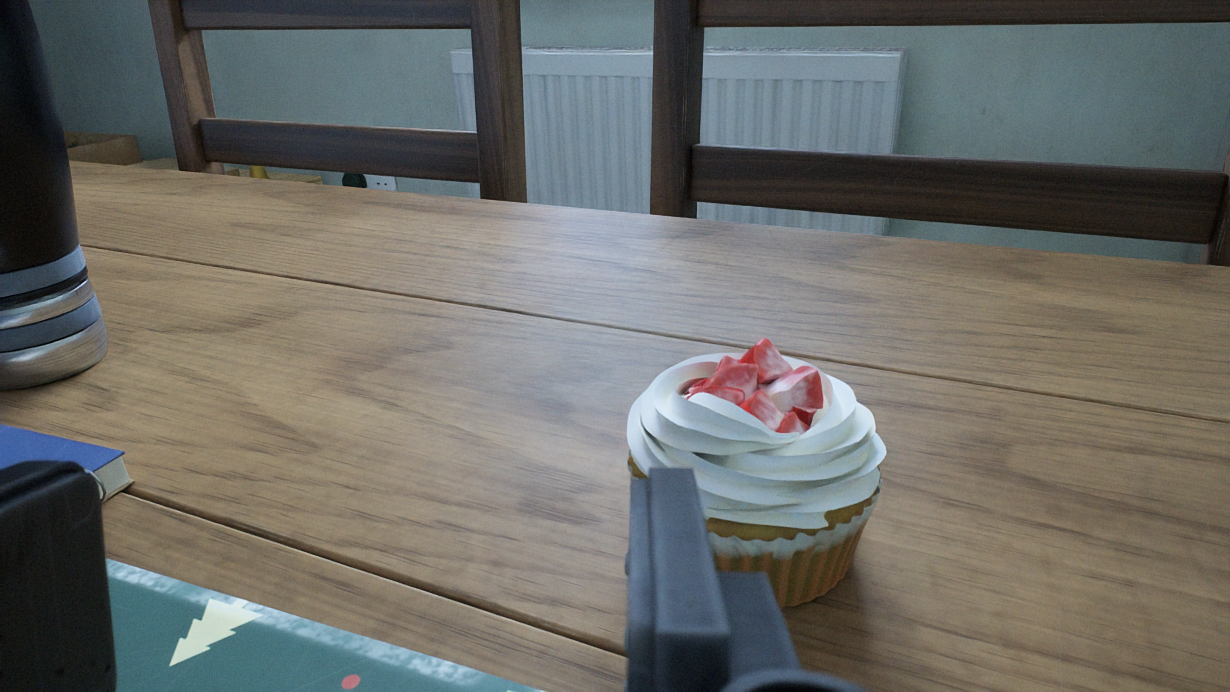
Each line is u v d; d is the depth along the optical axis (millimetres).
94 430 295
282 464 270
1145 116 1264
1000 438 268
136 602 213
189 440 286
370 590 213
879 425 278
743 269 421
